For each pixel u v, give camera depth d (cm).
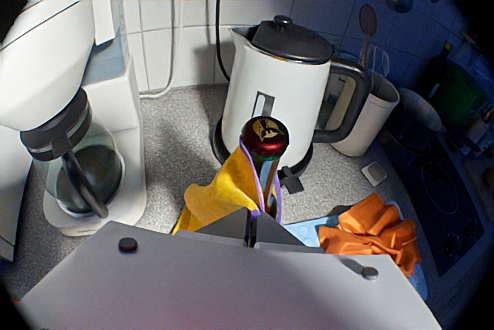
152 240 7.2
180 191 37.7
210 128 46.3
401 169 45.3
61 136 19.3
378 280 6.0
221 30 43.5
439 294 28.7
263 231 10.9
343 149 45.1
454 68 49.1
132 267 5.6
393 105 34.6
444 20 42.9
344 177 42.9
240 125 34.0
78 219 28.0
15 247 25.6
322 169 43.4
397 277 6.0
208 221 23.7
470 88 44.4
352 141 42.7
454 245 33.0
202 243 7.5
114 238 6.7
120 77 30.5
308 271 6.6
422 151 50.2
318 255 7.5
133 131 38.5
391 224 36.6
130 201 31.0
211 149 43.3
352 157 46.1
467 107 49.0
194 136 44.7
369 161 46.1
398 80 63.4
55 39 11.8
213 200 16.5
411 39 49.9
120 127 37.3
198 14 39.4
